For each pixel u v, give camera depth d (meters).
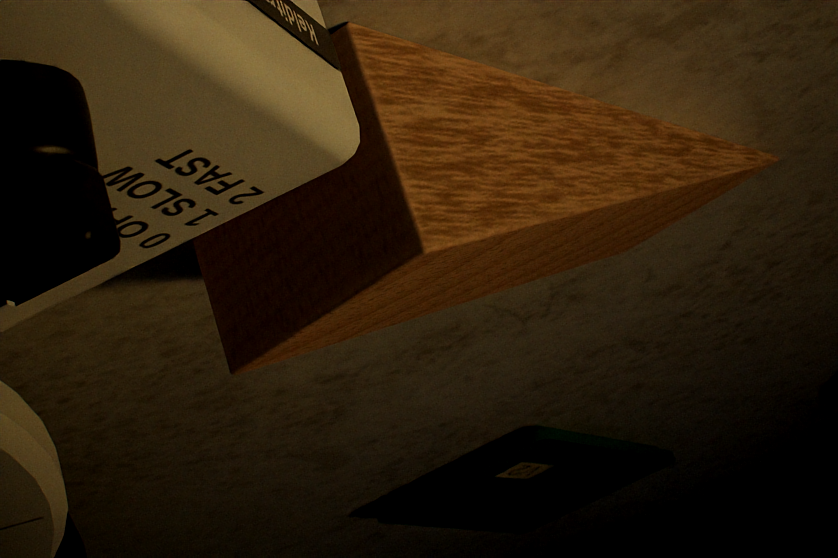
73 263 0.206
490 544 0.673
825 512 1.295
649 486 0.671
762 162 0.409
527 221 0.314
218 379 0.433
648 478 0.659
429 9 0.308
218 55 0.227
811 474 1.306
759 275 0.492
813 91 0.392
